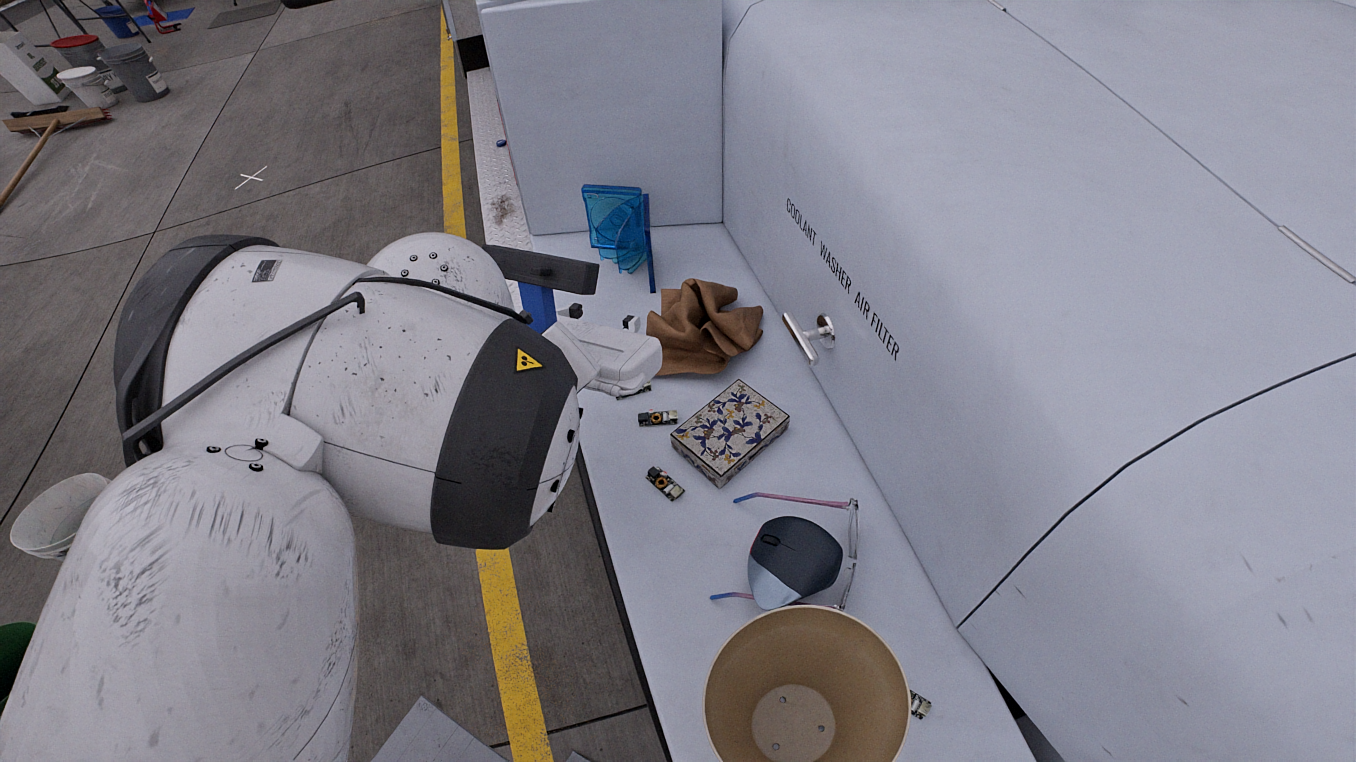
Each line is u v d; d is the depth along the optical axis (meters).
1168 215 0.533
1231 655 0.364
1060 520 0.463
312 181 3.235
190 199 3.246
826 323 0.791
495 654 1.609
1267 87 0.667
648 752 1.446
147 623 0.153
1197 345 0.447
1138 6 0.799
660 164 1.020
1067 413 0.456
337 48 4.718
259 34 5.268
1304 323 0.455
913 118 0.630
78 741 0.151
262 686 0.171
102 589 0.152
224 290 0.224
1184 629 0.384
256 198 3.176
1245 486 0.382
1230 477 0.388
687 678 0.636
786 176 0.792
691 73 0.898
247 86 4.361
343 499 0.239
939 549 0.653
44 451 2.068
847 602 0.683
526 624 1.665
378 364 0.228
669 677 0.637
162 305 0.215
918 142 0.612
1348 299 0.468
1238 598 0.360
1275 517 0.369
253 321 0.220
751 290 1.007
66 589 0.156
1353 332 0.448
